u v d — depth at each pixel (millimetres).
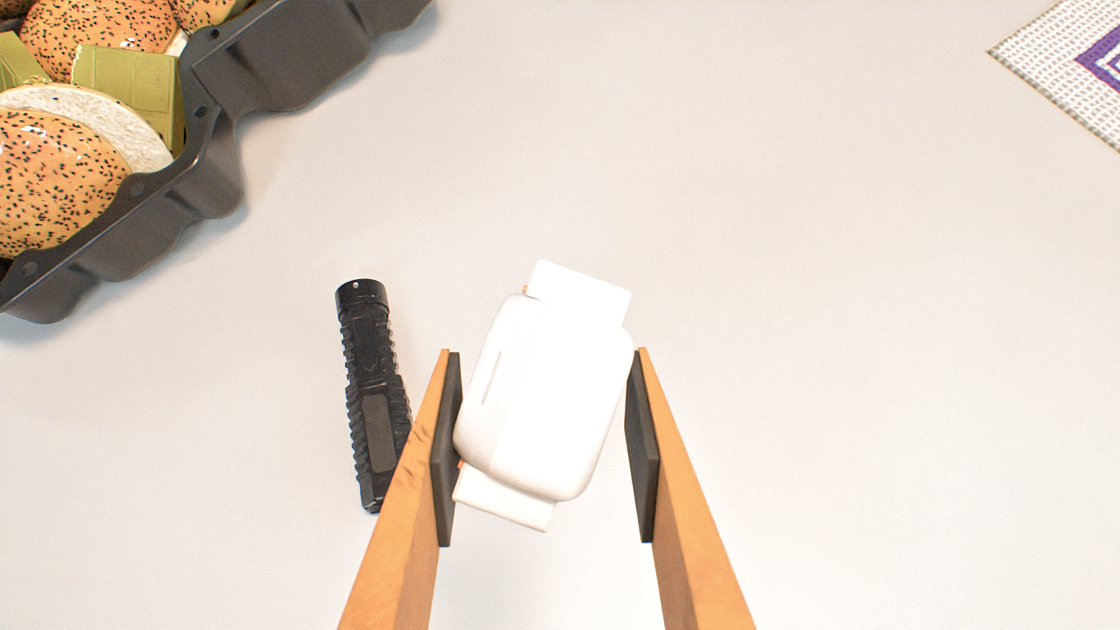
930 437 454
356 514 422
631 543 419
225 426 445
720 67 601
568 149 555
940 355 481
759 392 465
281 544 413
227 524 417
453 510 135
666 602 116
